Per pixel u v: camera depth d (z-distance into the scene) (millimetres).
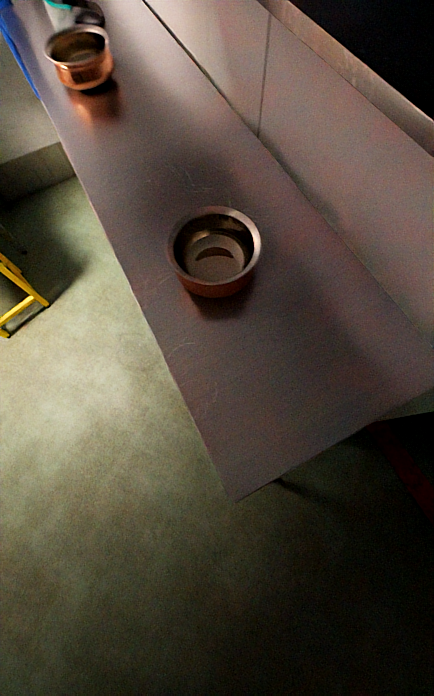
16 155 1779
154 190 580
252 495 1314
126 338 1606
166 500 1324
